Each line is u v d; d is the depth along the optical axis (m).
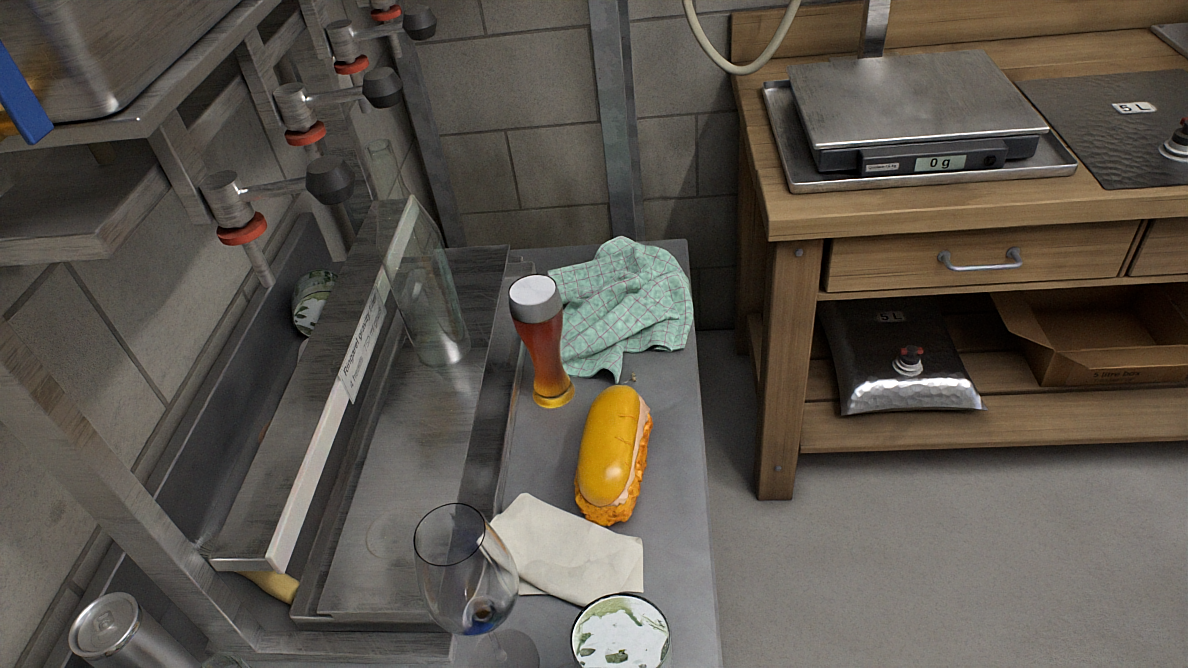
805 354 1.415
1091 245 1.218
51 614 0.701
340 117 1.027
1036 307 1.807
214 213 0.511
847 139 1.205
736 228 1.941
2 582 0.651
